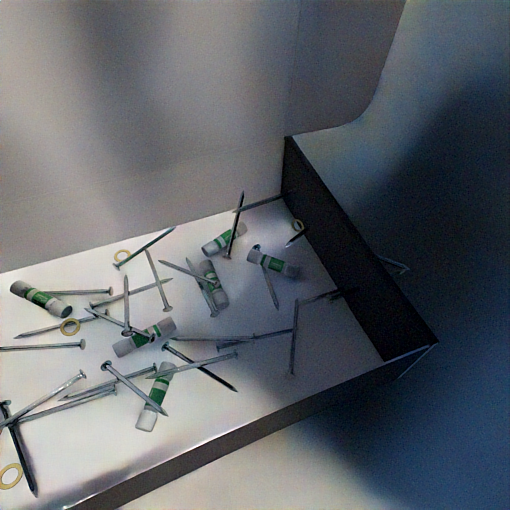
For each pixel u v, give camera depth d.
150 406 0.294
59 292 0.354
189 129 0.318
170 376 0.309
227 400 0.310
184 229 0.403
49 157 0.294
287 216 0.415
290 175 0.385
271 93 0.321
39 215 0.333
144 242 0.393
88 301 0.356
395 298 0.278
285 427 0.299
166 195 0.367
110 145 0.303
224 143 0.344
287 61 0.303
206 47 0.270
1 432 0.297
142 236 0.397
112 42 0.247
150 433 0.296
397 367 0.278
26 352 0.330
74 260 0.379
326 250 0.362
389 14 0.279
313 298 0.347
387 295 0.287
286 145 0.371
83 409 0.306
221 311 0.352
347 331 0.344
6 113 0.259
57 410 0.297
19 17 0.222
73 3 0.225
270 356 0.330
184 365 0.310
